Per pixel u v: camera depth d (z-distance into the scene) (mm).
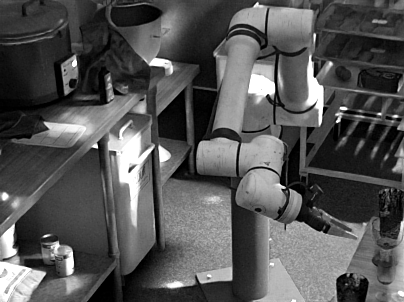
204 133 5571
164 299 4319
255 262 4157
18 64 3712
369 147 5381
